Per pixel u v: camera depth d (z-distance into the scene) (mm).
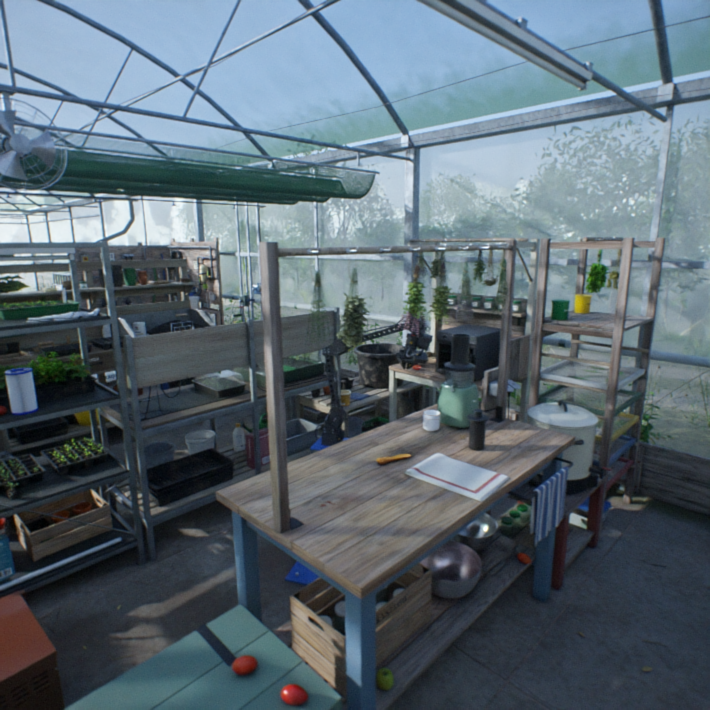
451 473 1951
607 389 2789
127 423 2610
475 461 2069
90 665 2129
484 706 1929
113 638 2273
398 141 4350
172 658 1485
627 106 3091
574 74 2014
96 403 2484
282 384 1477
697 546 2925
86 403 2450
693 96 2853
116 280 4680
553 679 2046
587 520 2907
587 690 1995
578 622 2350
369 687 1481
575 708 1919
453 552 2378
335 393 2532
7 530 2867
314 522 1627
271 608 2453
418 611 1996
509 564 2417
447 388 2434
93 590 2589
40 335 4400
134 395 2614
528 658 2149
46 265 4351
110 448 4378
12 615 1812
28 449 4369
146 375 2676
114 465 2732
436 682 2036
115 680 1412
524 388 3777
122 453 4273
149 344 2662
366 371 4330
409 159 4343
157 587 2608
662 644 2219
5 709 1563
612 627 2318
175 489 2953
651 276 3076
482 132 3801
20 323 2329
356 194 4192
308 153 11679
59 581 2659
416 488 1847
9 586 2370
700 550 2887
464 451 2168
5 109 2288
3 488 2440
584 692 1986
